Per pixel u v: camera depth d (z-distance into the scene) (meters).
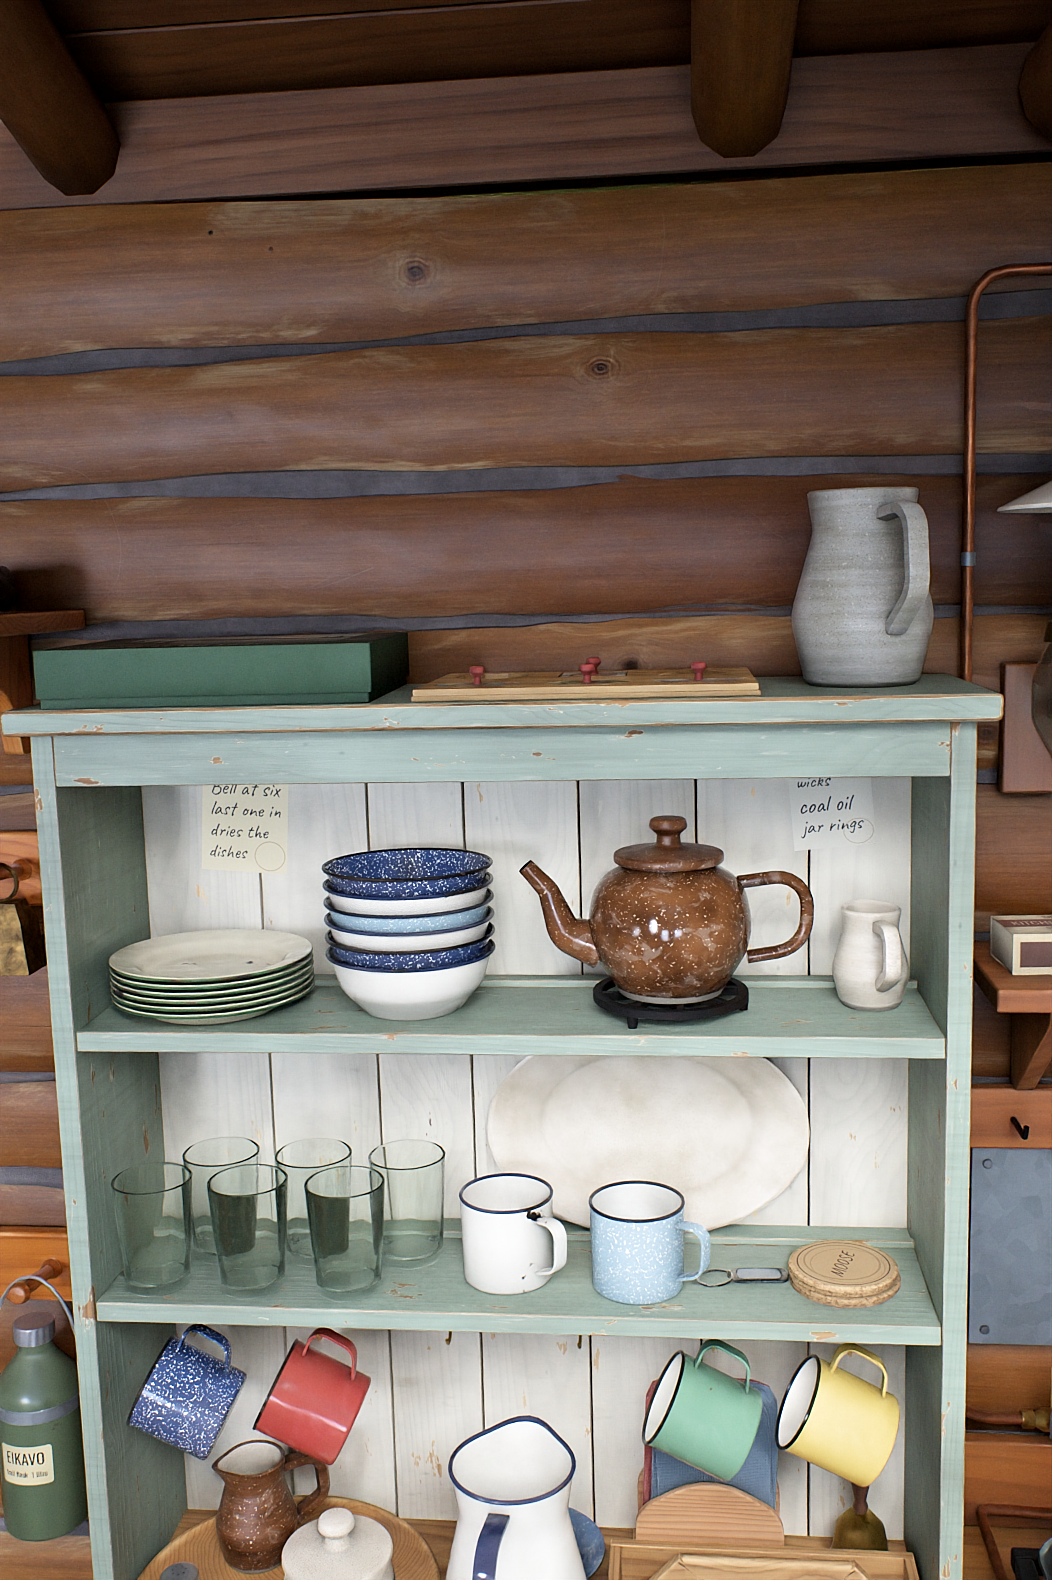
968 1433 1.448
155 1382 1.318
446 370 1.366
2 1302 1.472
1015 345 1.310
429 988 1.246
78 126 1.370
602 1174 1.426
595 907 1.256
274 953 1.366
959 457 1.335
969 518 1.315
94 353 1.406
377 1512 1.468
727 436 1.350
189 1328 1.343
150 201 1.448
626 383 1.348
